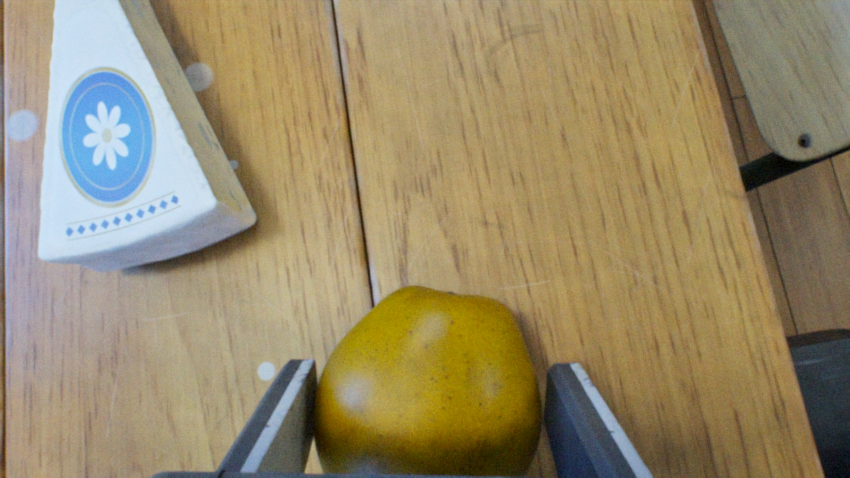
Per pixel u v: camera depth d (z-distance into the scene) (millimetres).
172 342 187
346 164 195
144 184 156
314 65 202
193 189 155
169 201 154
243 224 179
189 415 182
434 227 188
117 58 164
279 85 202
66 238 154
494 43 199
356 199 193
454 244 187
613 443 105
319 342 183
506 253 185
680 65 193
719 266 179
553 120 192
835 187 928
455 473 119
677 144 188
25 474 182
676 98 191
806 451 167
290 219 192
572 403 122
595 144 190
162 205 154
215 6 210
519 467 128
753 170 355
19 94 208
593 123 191
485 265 185
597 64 195
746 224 181
